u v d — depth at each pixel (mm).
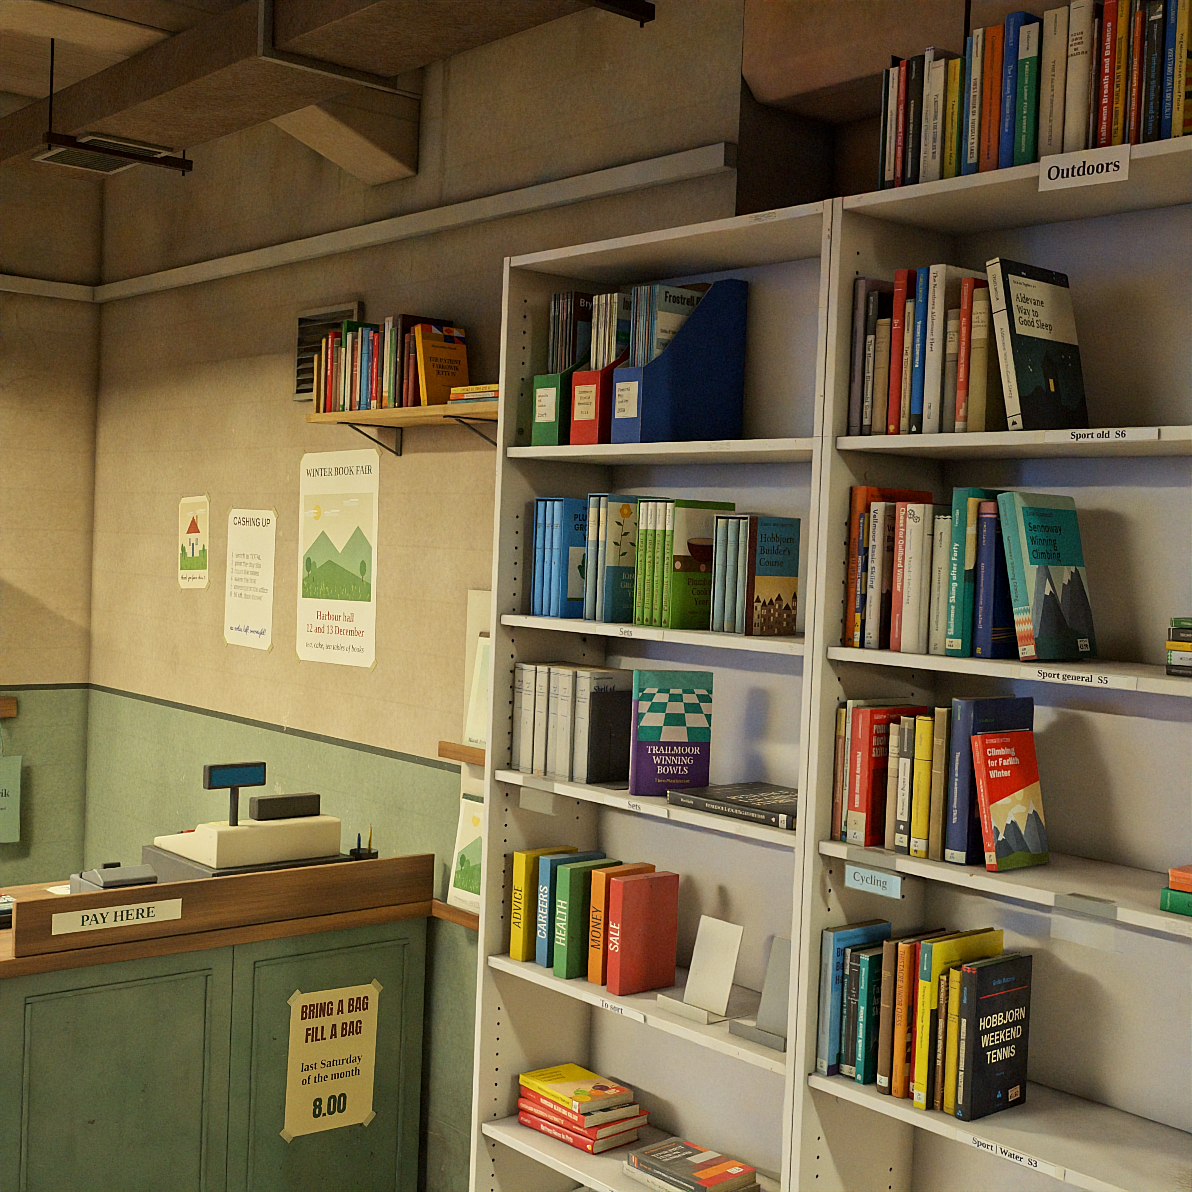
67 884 4134
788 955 2603
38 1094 3495
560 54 3806
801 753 2407
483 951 3007
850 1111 2475
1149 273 2278
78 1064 3550
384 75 3580
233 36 3540
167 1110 3695
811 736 2393
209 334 5145
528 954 2987
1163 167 2035
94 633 5800
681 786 2767
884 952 2325
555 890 2945
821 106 3384
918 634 2286
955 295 2282
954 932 2399
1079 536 2302
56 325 5689
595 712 2862
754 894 2853
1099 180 2034
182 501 5277
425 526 4215
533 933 2992
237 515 4991
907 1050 2313
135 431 5555
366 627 4425
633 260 2850
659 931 2826
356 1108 4030
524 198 3841
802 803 2405
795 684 2783
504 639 3002
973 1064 2228
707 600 2754
